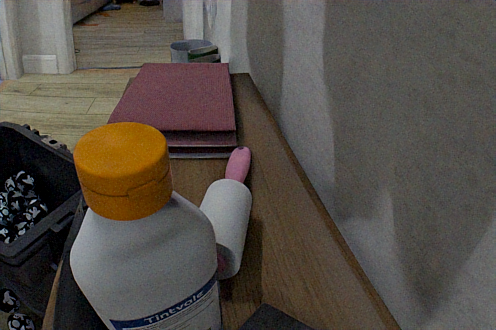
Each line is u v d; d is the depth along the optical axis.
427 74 0.196
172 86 0.555
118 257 0.091
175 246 0.108
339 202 0.314
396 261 0.193
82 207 0.231
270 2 0.623
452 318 0.107
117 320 0.087
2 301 0.293
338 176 0.323
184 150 0.417
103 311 0.086
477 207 0.130
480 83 0.147
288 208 0.305
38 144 0.624
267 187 0.344
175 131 0.443
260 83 0.723
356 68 0.298
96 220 0.097
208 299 0.122
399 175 0.215
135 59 2.143
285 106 0.532
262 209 0.305
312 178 0.400
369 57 0.275
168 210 0.109
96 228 0.095
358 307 0.165
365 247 0.245
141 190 0.093
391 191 0.222
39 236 0.354
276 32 0.585
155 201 0.099
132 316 0.090
